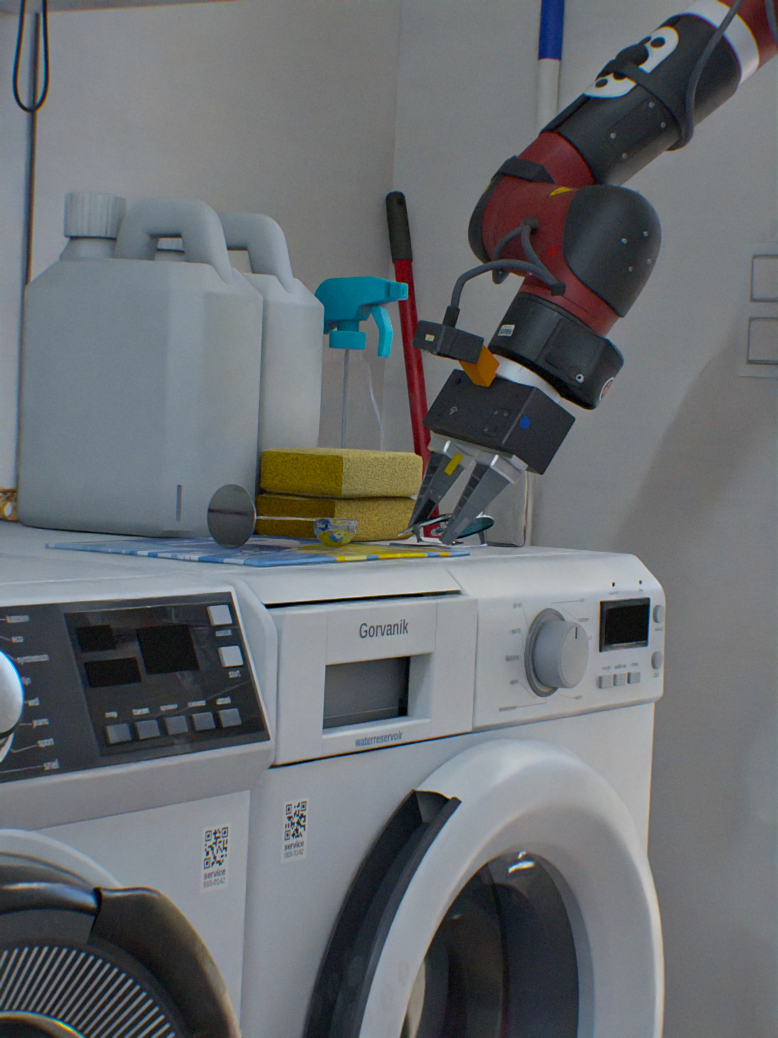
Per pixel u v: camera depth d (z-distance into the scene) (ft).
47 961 4.438
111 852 4.799
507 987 6.837
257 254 7.096
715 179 9.096
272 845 5.305
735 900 9.072
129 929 4.604
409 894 5.512
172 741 4.881
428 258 9.777
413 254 9.815
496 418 6.494
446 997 7.113
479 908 7.030
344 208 9.581
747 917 9.046
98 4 7.619
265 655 5.245
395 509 6.981
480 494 6.496
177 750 4.889
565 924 6.564
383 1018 5.421
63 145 8.134
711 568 9.115
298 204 9.312
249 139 9.019
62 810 4.646
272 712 5.256
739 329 9.013
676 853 9.201
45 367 6.732
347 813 5.553
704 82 7.211
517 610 6.164
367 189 9.713
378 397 9.872
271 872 5.308
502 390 6.545
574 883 6.352
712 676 9.116
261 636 5.250
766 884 9.004
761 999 9.019
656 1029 6.611
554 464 9.473
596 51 9.362
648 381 9.251
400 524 7.011
